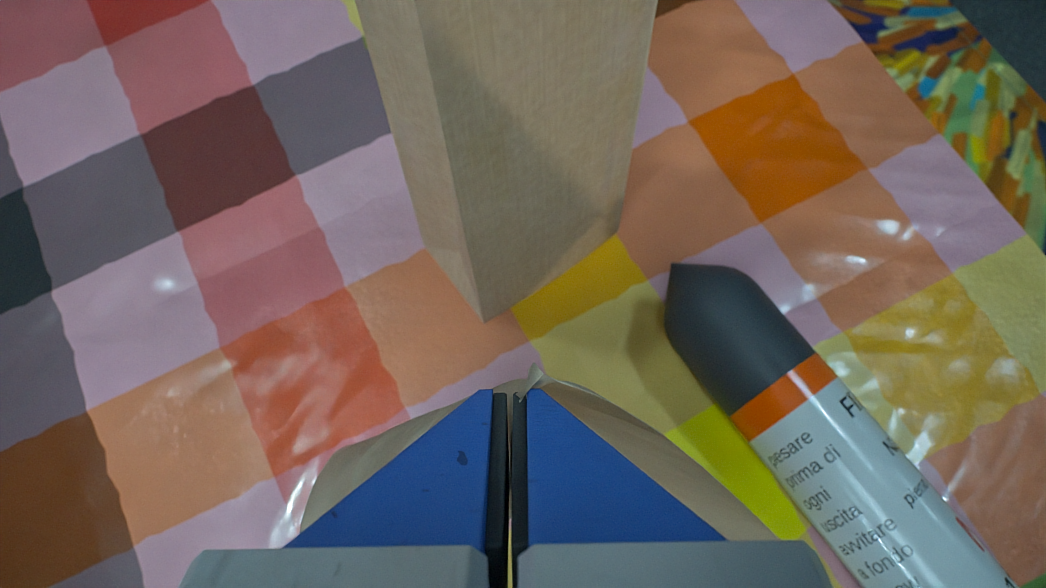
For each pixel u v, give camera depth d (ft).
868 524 0.946
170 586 1.070
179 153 1.333
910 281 1.208
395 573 0.233
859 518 0.950
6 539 1.100
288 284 1.228
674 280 1.100
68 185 1.315
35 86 1.392
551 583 0.228
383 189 1.295
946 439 1.119
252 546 1.087
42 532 1.103
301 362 1.185
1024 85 1.344
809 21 1.399
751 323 1.023
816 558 0.239
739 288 1.044
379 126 1.330
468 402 0.367
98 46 1.423
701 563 0.234
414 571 0.234
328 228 1.271
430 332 1.200
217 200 1.291
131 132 1.351
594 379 1.163
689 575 0.230
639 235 1.253
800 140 1.311
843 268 1.221
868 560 0.952
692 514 0.278
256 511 1.105
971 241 1.232
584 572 0.232
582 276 1.228
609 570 0.232
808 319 1.190
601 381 1.162
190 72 1.396
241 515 1.104
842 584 1.050
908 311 1.190
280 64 1.398
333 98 1.362
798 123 1.322
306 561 0.238
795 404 0.987
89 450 1.141
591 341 1.185
